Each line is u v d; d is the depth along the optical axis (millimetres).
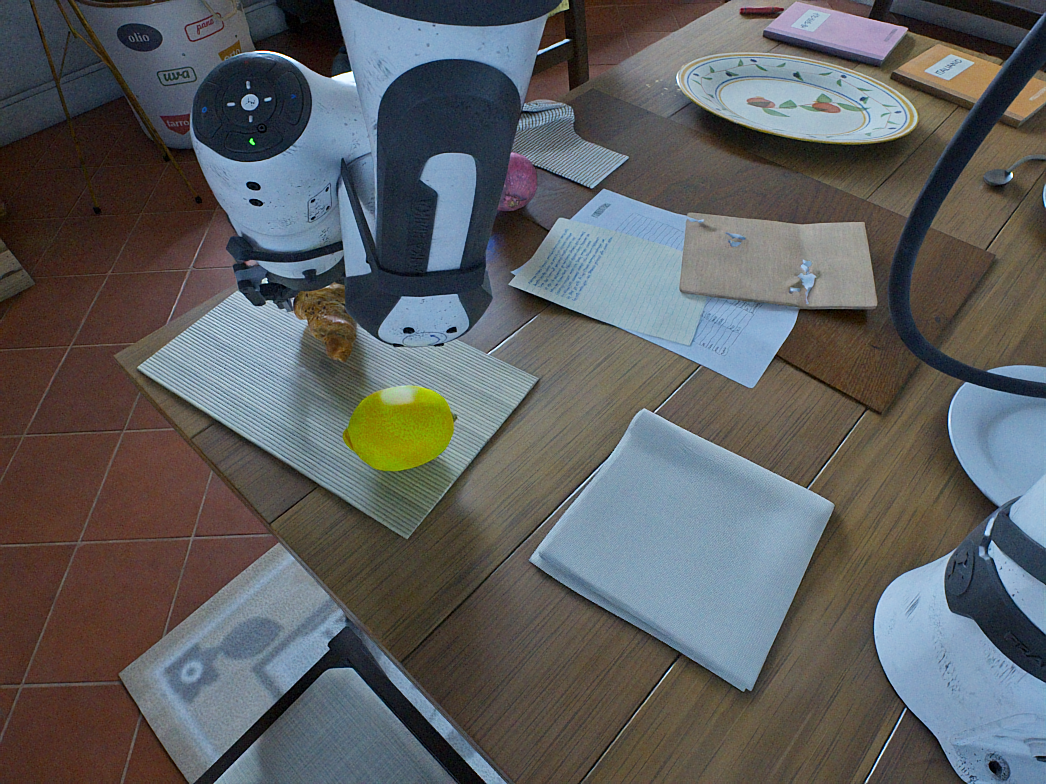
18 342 1792
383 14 245
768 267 755
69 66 2474
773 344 687
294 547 560
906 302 222
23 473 1525
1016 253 776
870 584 529
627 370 674
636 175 884
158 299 1887
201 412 652
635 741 462
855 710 471
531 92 2584
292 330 715
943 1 1352
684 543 550
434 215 325
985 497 575
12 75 2358
